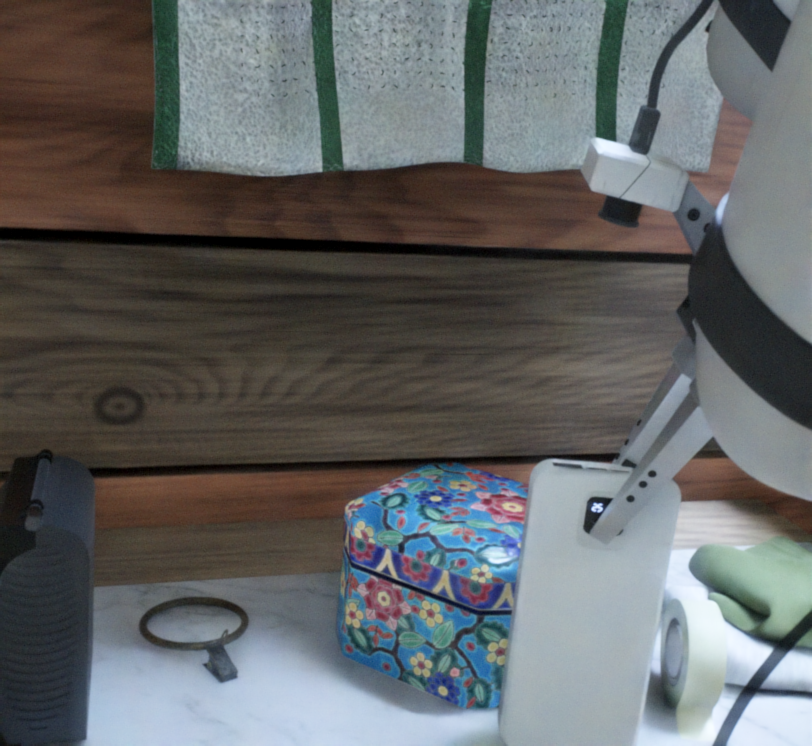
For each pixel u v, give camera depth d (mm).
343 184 690
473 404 765
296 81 560
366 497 580
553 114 606
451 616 541
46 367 666
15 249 640
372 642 571
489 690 547
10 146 623
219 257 679
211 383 701
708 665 541
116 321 671
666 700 573
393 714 539
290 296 701
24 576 462
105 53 624
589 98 615
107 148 639
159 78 540
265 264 689
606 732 516
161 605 608
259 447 725
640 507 470
